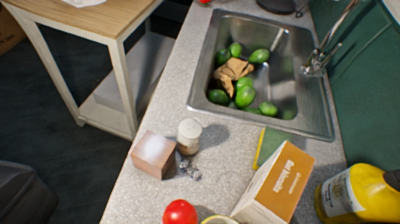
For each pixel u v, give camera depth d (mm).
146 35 1798
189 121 457
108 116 1426
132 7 860
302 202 458
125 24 789
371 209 336
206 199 445
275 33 876
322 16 839
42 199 1053
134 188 443
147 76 1531
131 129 1256
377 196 331
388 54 491
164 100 583
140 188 444
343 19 552
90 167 1368
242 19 863
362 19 602
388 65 481
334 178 419
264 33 887
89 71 1841
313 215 444
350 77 588
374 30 549
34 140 1429
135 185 447
